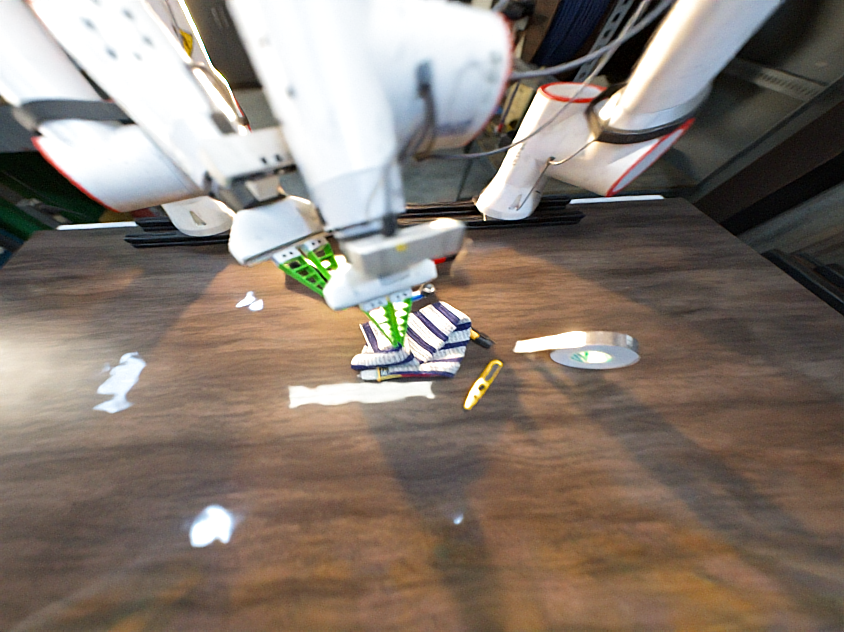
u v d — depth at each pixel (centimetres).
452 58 14.1
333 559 27.8
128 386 38.7
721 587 26.4
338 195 15.9
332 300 22.5
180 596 26.4
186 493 31.2
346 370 39.7
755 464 32.3
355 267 16.6
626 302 46.3
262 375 39.4
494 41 15.1
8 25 17.4
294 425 35.4
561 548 28.1
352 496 30.9
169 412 36.5
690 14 22.6
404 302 28.4
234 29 271.3
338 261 52.8
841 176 78.8
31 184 103.2
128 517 30.0
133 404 37.2
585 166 38.4
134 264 52.9
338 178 15.1
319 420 35.7
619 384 38.1
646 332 42.9
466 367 39.8
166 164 24.8
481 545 28.3
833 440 33.7
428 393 37.7
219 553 28.2
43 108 20.0
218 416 36.2
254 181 18.3
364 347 41.6
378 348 37.3
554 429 34.8
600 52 18.5
